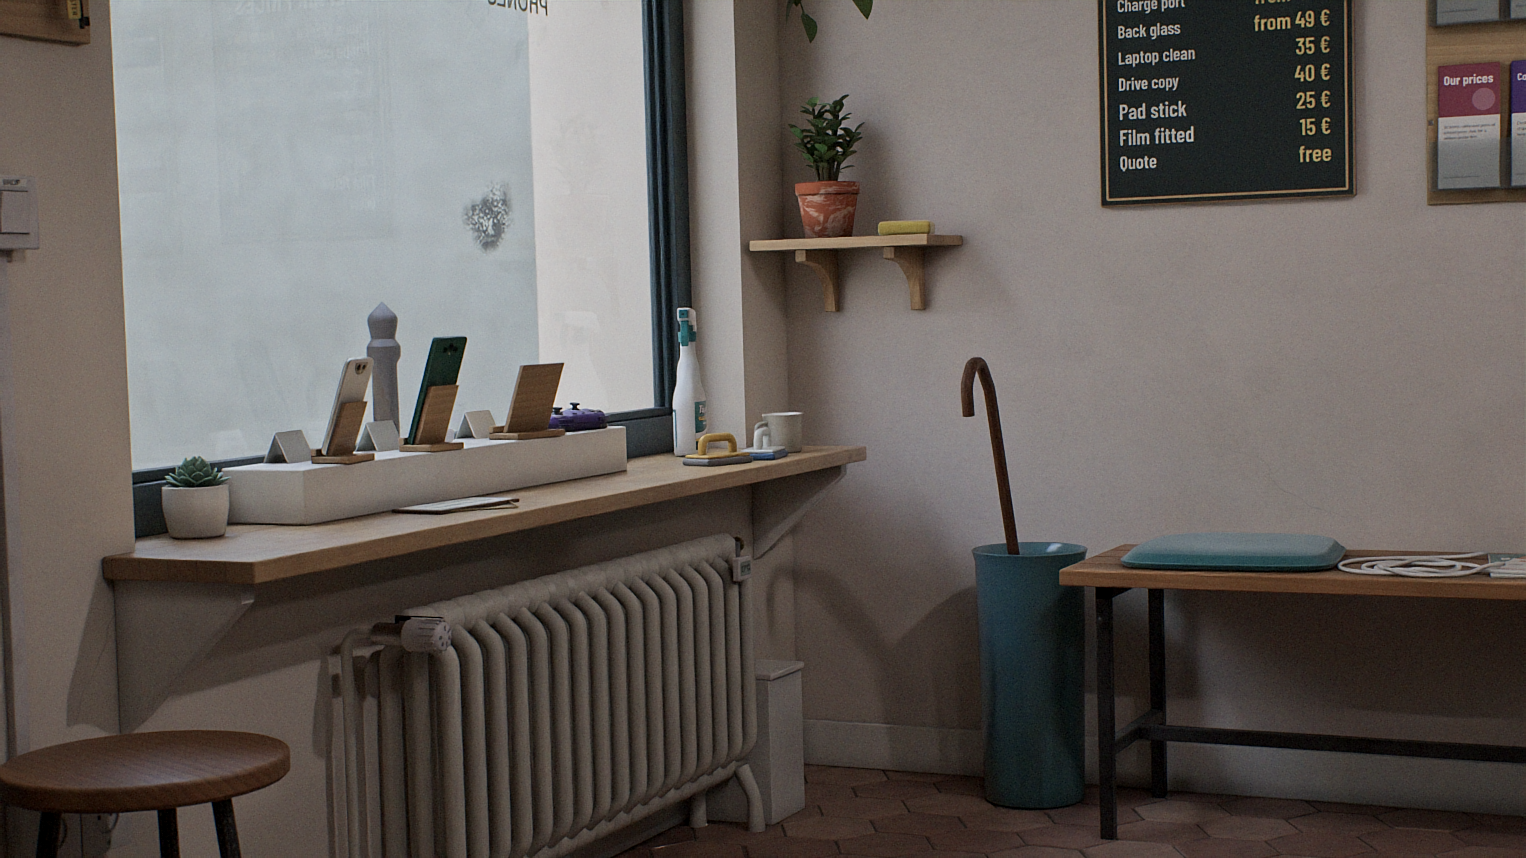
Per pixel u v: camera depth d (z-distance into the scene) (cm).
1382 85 386.5
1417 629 390.1
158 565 259.5
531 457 344.5
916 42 422.8
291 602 295.9
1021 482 419.6
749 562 381.0
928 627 429.7
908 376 428.0
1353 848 365.4
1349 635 395.3
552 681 328.3
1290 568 361.6
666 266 418.7
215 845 282.0
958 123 420.2
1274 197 393.9
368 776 311.8
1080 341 412.8
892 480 430.9
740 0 419.5
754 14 425.1
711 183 421.1
